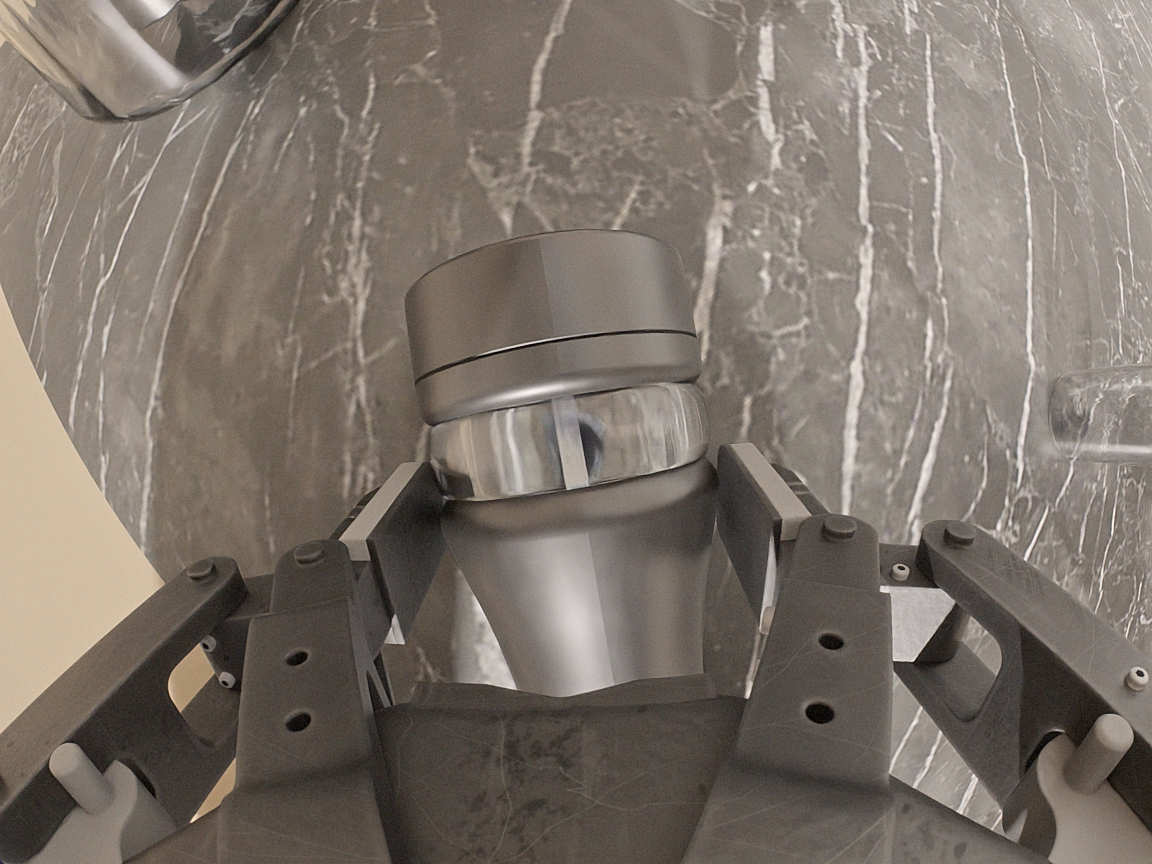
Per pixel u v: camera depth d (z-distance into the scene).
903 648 0.065
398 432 0.145
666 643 0.095
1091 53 0.155
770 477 0.091
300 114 0.142
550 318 0.084
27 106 0.132
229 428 0.143
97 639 0.144
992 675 0.058
